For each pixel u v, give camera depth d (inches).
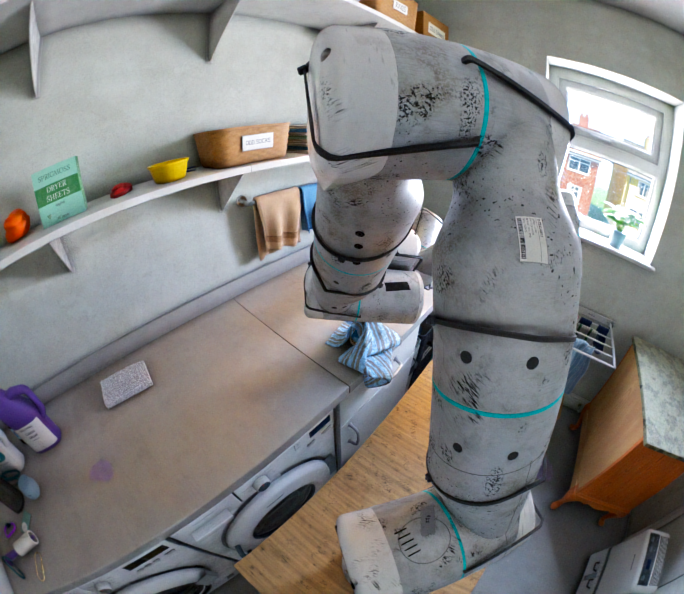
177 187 22.06
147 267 30.12
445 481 6.92
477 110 4.85
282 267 48.50
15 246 12.11
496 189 5.71
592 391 54.07
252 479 22.70
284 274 48.66
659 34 13.62
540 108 5.07
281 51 31.72
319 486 33.86
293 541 17.37
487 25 38.66
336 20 29.90
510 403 5.42
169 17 18.12
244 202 37.12
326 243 11.50
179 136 27.25
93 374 26.10
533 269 4.81
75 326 23.44
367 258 11.28
